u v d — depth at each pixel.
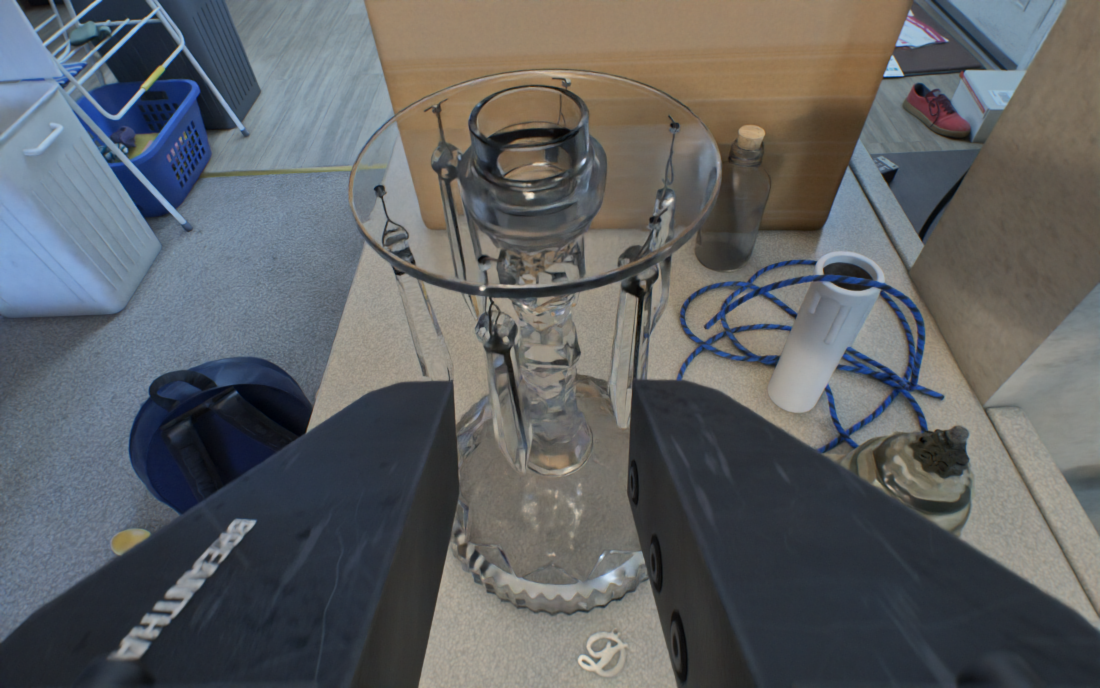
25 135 1.448
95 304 1.723
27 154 1.446
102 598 0.060
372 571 0.062
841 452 0.324
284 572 0.063
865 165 0.486
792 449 0.086
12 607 1.220
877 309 0.387
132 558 0.065
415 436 0.091
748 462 0.083
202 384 1.048
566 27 0.341
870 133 2.079
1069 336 0.290
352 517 0.071
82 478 1.406
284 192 2.102
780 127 0.379
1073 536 0.287
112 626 0.056
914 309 0.267
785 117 0.373
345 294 1.745
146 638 0.055
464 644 0.276
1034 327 0.300
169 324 1.717
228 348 1.640
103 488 1.384
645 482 0.098
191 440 1.048
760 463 0.082
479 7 0.337
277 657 0.052
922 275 0.394
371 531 0.069
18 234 1.510
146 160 1.889
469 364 0.382
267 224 1.989
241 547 0.067
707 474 0.080
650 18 0.334
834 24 0.329
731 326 0.387
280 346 1.631
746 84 0.359
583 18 0.337
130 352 1.657
